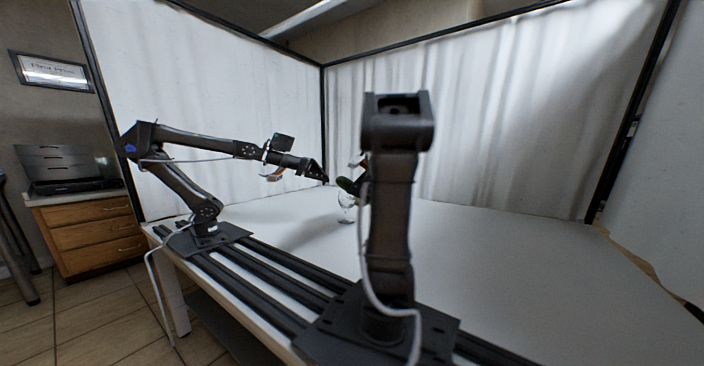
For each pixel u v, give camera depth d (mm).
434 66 1045
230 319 840
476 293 440
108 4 664
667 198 543
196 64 869
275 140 611
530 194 946
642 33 685
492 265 544
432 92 1078
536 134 890
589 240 693
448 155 1100
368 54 1183
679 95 564
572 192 857
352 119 1382
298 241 674
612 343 329
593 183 825
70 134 1484
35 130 1371
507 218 901
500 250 623
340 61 1288
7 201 1288
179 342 938
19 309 1120
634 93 699
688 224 456
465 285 465
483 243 667
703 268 405
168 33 784
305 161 614
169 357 871
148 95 778
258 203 1112
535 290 450
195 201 584
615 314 387
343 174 1524
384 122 249
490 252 611
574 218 884
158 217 870
